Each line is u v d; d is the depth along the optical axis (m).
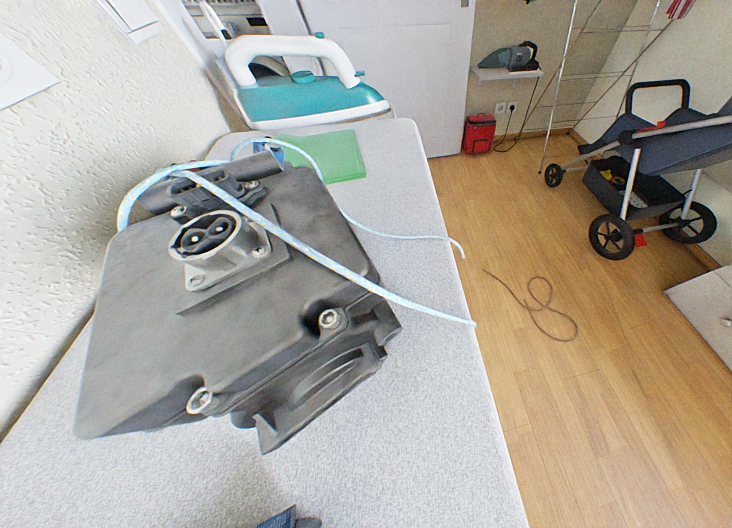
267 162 0.146
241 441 0.163
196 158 0.386
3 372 0.182
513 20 1.309
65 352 0.215
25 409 0.189
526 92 1.681
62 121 0.237
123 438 0.163
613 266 1.232
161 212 0.128
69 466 0.154
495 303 1.092
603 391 0.887
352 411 0.175
